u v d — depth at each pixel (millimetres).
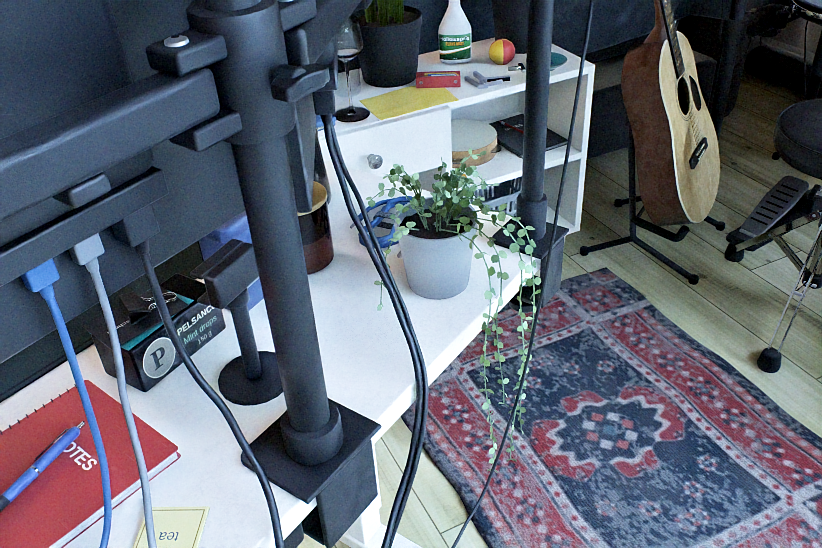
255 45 447
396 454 1676
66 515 627
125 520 634
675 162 1936
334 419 658
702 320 1981
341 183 744
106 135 399
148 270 571
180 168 588
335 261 920
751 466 1592
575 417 1727
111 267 564
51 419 716
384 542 744
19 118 443
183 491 655
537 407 1757
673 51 1931
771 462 1599
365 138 1681
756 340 1910
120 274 573
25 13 428
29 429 707
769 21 2128
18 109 441
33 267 480
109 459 673
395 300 738
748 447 1633
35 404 750
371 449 694
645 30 2512
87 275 550
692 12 2609
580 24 2388
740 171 2585
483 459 1644
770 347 1822
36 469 656
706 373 1817
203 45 431
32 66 440
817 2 1939
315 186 888
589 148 2597
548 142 2045
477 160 1976
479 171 1962
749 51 3290
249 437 700
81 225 498
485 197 2247
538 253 897
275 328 584
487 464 1633
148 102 414
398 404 732
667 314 2008
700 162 2083
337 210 1015
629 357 1874
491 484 1590
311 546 1502
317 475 650
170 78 429
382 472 1639
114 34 476
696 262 2185
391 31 1744
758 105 2985
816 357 1851
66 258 531
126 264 575
